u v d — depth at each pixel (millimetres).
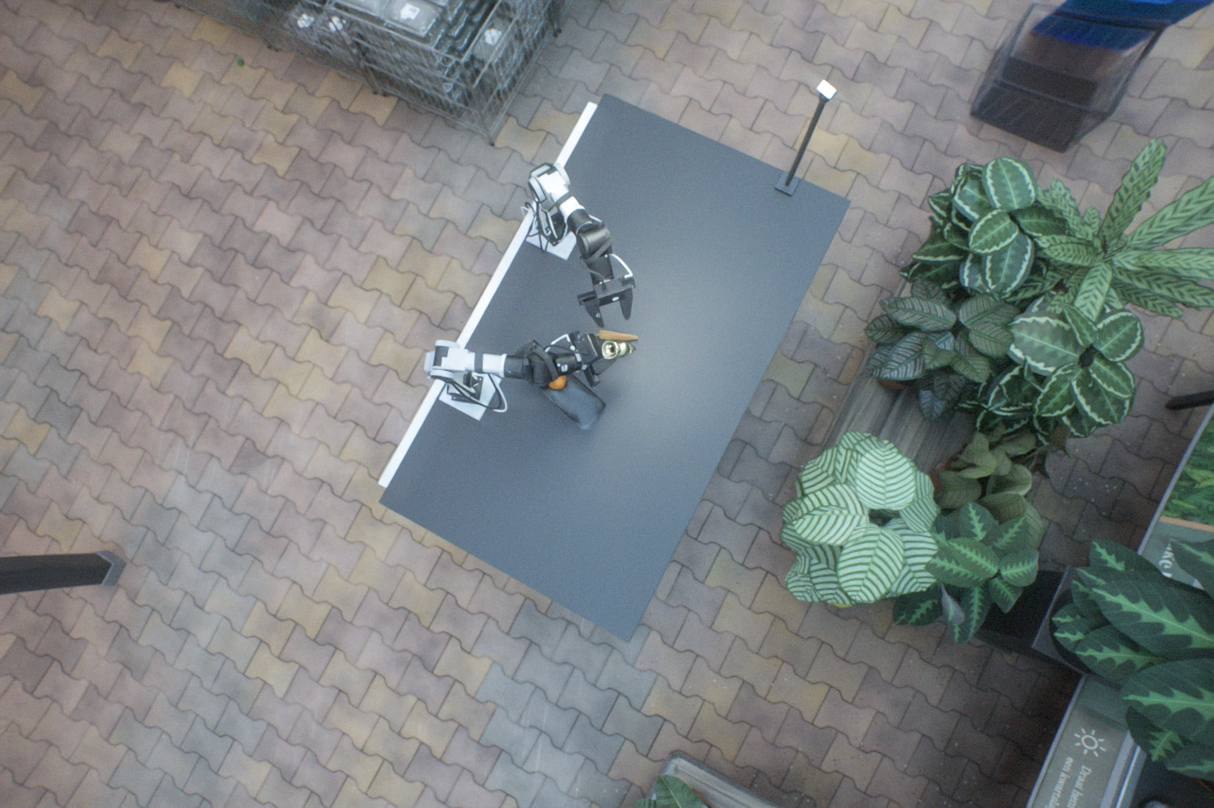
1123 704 2234
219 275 3320
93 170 3474
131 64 3549
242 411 3208
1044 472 2421
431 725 2931
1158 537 2367
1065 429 2252
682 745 2836
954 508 2507
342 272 3268
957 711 2762
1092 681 2319
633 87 3282
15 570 2564
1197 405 2744
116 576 3117
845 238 3089
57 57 3589
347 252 3280
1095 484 2844
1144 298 2327
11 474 3265
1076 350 2177
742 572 2917
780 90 3218
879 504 2135
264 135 3413
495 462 2237
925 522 2199
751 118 3210
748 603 2897
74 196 3461
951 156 3104
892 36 3214
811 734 2800
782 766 2791
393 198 3301
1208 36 3085
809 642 2854
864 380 2907
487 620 2976
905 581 2226
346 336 3219
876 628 2839
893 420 2873
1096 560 1822
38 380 3326
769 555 2918
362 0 2744
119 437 3243
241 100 3456
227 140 3428
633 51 3310
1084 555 2807
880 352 2501
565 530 2186
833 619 2859
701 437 2193
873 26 3229
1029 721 2732
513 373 1795
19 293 3406
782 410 3002
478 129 3317
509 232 3227
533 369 1781
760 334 2226
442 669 2962
